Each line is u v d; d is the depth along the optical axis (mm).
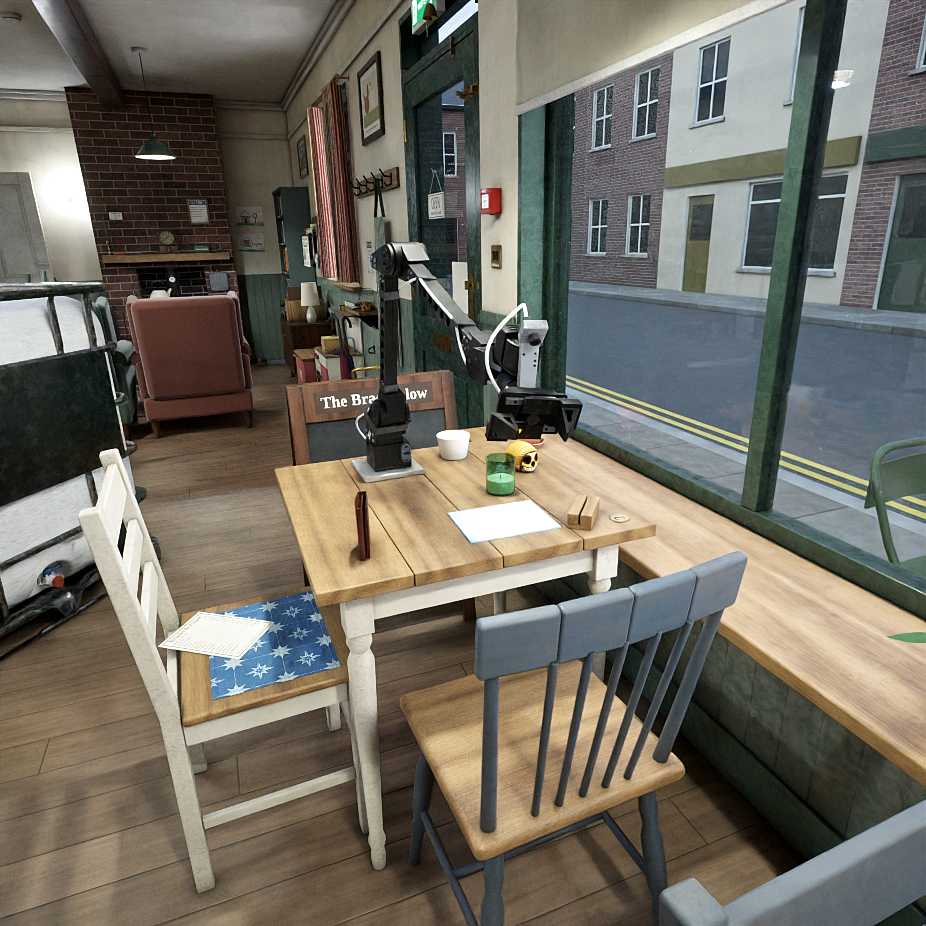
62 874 1424
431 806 1574
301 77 5669
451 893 1363
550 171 2229
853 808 1293
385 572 1154
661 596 847
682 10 1397
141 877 1413
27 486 2179
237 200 7033
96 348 2401
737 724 1581
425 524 1346
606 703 921
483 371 1060
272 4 4055
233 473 3909
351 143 4425
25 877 1419
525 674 1335
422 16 2756
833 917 473
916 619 1202
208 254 6688
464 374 3046
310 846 1477
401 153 3425
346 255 4577
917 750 899
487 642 771
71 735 1831
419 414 2186
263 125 6909
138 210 6490
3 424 2083
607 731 1176
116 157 6292
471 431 2449
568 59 1826
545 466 1673
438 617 2364
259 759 1730
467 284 2758
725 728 1625
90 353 2371
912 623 1190
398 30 3195
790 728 1421
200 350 4484
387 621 2346
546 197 2275
